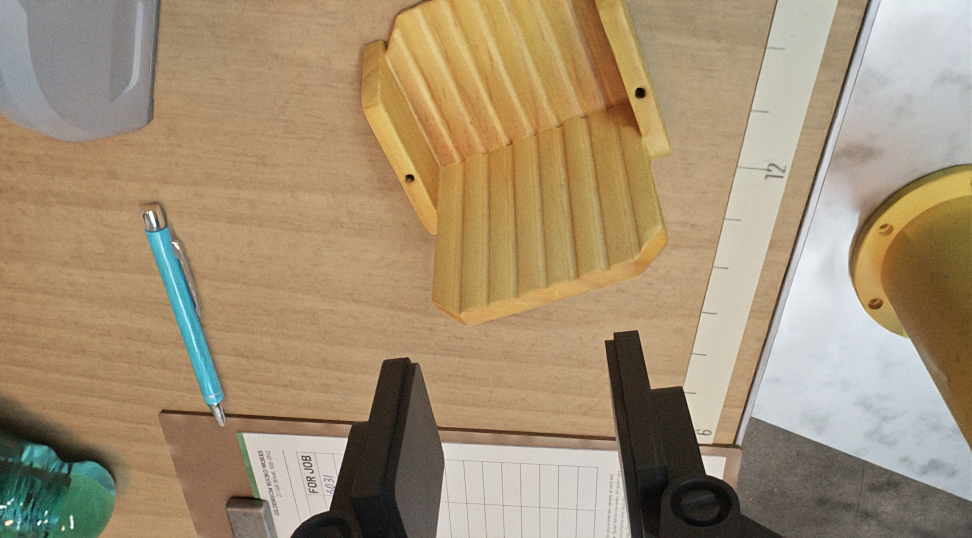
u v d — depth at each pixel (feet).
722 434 1.373
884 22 1.389
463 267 0.963
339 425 1.433
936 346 1.356
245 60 1.085
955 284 1.361
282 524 1.593
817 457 5.255
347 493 0.473
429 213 1.057
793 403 1.870
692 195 1.133
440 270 0.977
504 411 1.391
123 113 1.061
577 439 1.398
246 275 1.282
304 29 1.054
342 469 0.491
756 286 1.202
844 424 1.890
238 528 1.569
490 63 1.029
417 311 1.290
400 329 1.313
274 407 1.437
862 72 1.439
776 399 1.868
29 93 0.880
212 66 1.094
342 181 1.173
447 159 1.110
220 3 1.045
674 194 1.135
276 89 1.104
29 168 1.210
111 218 1.246
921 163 1.522
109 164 1.194
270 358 1.374
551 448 1.410
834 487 5.389
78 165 1.199
